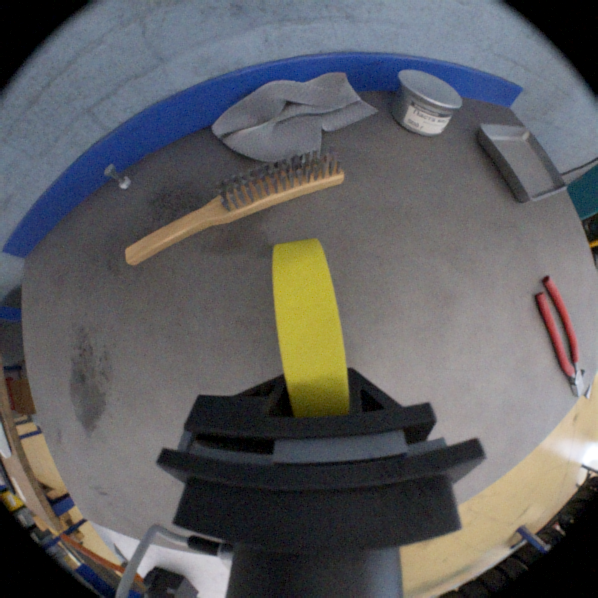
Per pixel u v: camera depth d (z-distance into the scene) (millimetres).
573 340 160
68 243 245
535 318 184
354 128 235
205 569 193
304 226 218
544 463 736
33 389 213
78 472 186
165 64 145
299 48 179
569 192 337
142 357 209
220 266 217
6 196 138
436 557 703
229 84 195
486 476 158
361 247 211
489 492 785
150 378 205
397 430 56
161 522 172
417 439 59
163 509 177
